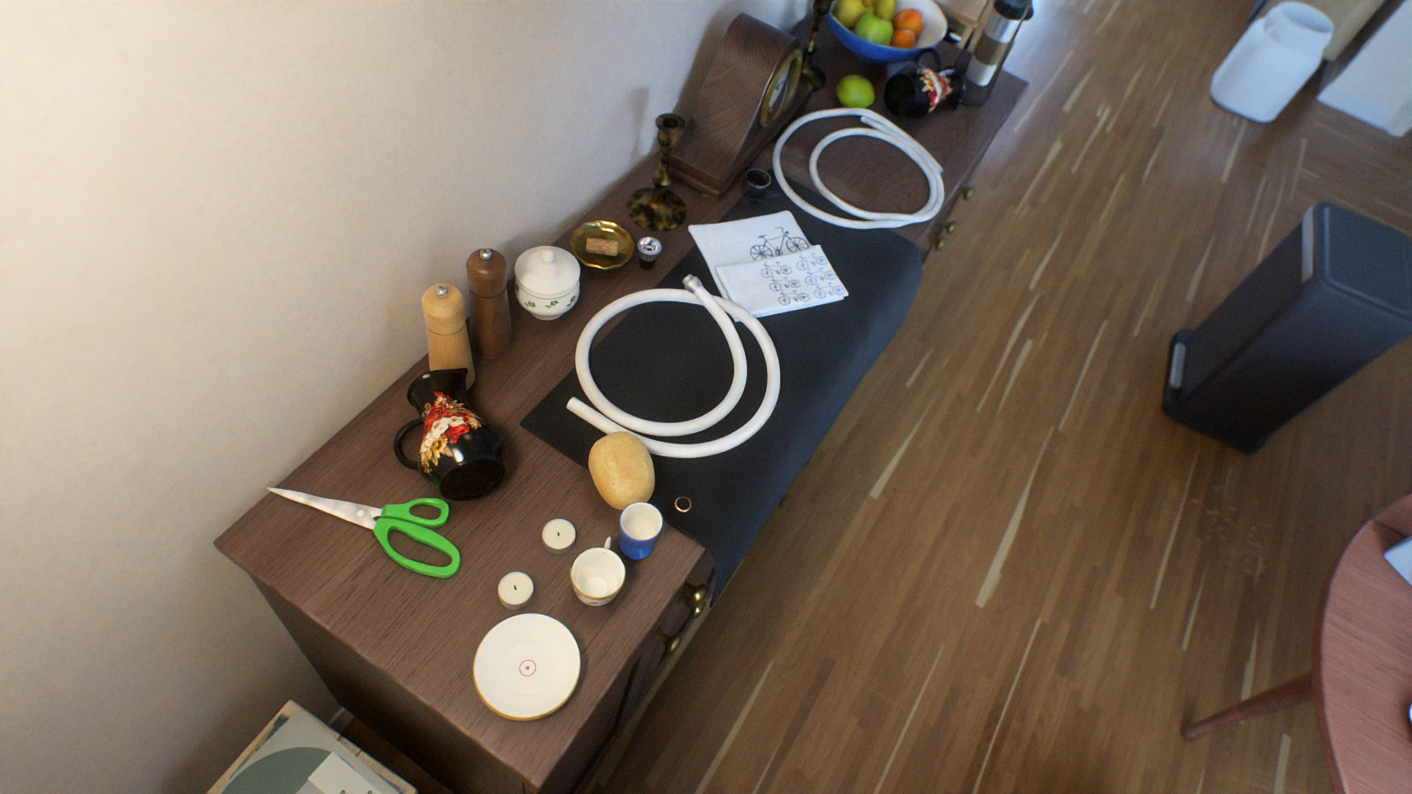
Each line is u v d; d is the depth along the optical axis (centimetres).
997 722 183.4
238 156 70.9
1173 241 289.7
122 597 87.8
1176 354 251.0
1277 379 219.1
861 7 163.3
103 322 68.1
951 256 266.7
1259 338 213.9
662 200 132.1
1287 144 337.4
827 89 161.6
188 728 113.4
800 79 154.1
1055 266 272.2
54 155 57.7
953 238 271.8
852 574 197.9
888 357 238.2
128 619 90.5
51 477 71.8
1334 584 127.4
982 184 290.3
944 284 258.9
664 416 112.5
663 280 126.4
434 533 97.3
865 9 163.7
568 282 113.2
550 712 87.3
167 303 72.7
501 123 101.7
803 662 183.9
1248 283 232.6
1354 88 353.7
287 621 113.4
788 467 117.2
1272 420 228.9
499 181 108.2
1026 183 294.7
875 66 168.8
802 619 189.5
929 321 248.9
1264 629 207.7
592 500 104.1
